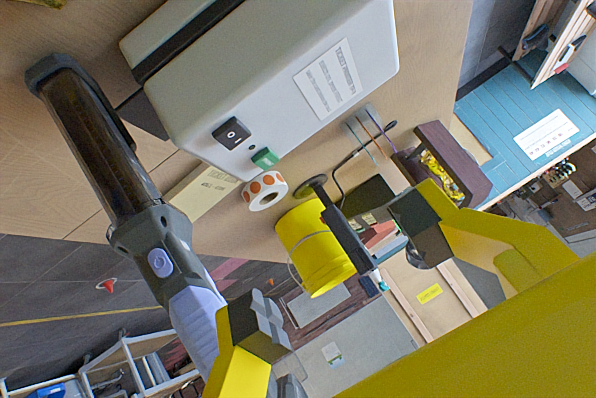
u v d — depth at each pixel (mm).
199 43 309
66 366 4462
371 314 8332
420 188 112
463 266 7988
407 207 111
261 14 297
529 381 65
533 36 2950
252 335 112
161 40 322
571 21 2445
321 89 341
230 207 768
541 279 80
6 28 286
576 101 3394
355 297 8346
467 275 7939
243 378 112
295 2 291
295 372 8571
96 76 361
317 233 925
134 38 330
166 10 325
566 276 72
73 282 2828
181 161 547
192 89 303
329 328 8384
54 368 4285
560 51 2854
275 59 287
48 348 3674
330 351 8436
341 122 715
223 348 114
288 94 321
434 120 990
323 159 816
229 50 300
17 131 365
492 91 3609
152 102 314
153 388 4190
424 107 876
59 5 279
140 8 328
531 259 84
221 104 294
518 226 90
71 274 2712
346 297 8290
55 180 446
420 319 3528
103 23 322
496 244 92
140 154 487
